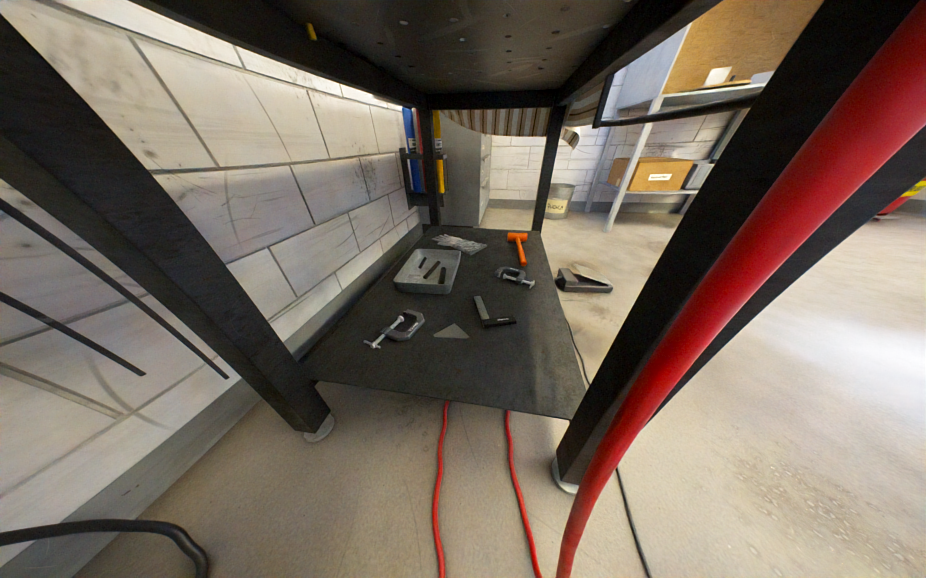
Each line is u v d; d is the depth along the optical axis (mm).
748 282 73
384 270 1364
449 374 547
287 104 720
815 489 552
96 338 439
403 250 1603
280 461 573
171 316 514
